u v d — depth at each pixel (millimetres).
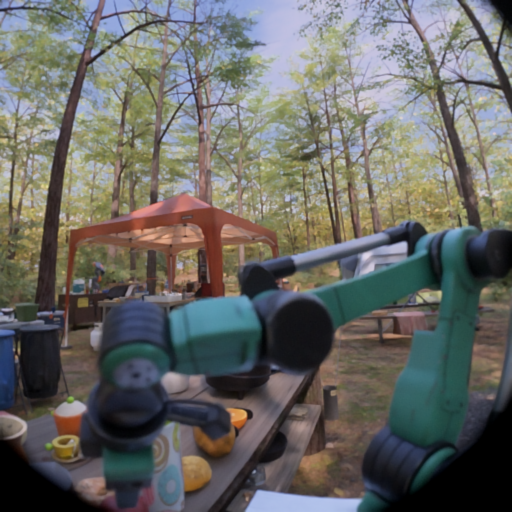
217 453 480
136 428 176
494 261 226
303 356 173
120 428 173
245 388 755
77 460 462
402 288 249
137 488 182
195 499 377
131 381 149
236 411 637
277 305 176
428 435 194
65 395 2560
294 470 1029
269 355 169
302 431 1329
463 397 211
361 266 8482
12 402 1997
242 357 174
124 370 144
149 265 10207
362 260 8586
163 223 4194
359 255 9379
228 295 17989
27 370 2233
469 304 240
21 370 2219
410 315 3815
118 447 165
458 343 226
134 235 6335
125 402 163
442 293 244
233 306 184
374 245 291
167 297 3517
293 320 176
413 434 203
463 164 11443
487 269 224
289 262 254
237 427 588
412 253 296
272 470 1032
